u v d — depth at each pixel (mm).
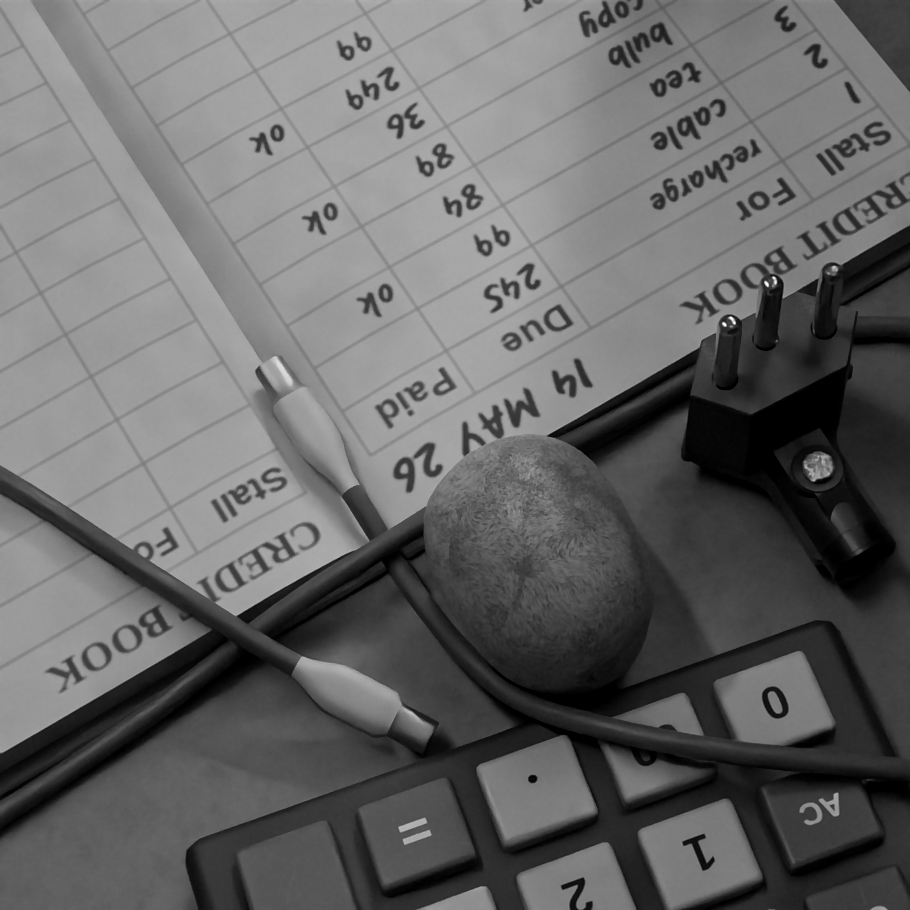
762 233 520
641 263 519
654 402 509
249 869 461
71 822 484
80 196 534
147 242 528
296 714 491
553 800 463
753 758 457
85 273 525
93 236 529
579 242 522
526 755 467
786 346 482
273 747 488
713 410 480
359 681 482
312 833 463
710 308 514
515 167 531
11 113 544
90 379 514
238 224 529
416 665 494
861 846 456
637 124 534
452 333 514
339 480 496
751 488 506
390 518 499
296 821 469
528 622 454
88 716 489
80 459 507
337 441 499
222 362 515
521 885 456
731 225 522
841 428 511
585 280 518
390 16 550
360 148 535
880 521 492
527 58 543
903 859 457
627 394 509
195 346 517
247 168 534
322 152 535
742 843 456
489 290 518
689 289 516
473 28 547
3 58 551
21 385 515
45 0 560
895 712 484
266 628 489
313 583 489
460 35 546
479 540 458
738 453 491
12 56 551
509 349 512
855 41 540
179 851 480
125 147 545
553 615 452
